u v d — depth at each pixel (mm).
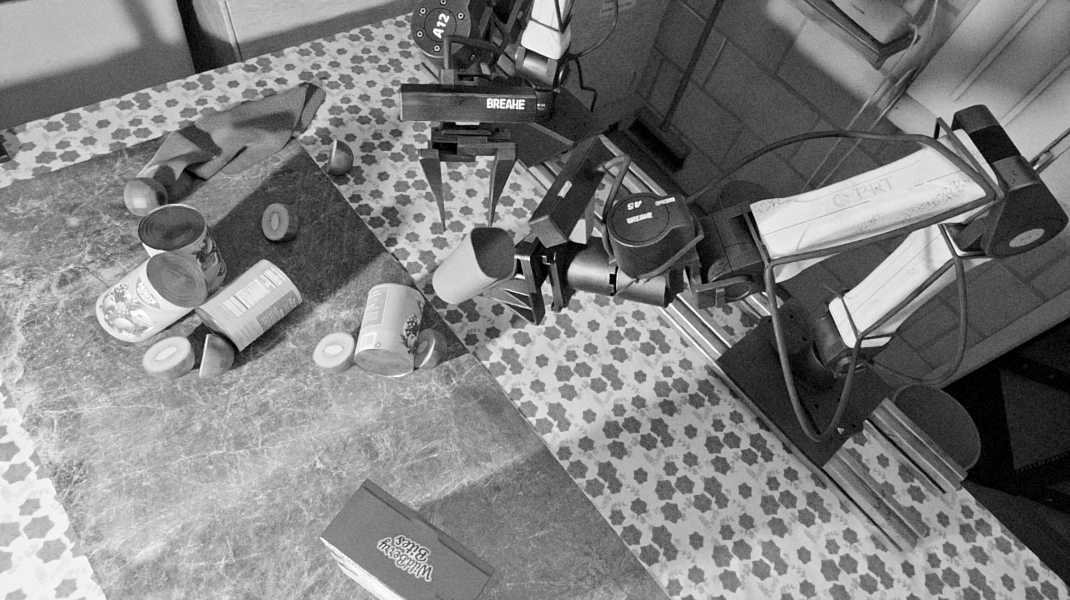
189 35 1538
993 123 489
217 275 815
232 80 1042
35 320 757
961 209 462
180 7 1465
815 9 1461
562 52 918
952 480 825
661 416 843
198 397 742
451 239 943
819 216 519
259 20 1207
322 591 655
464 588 500
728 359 859
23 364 726
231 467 706
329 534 504
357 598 657
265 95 1037
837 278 1991
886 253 1814
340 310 841
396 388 794
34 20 1117
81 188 871
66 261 807
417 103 531
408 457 749
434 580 499
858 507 805
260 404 751
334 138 1013
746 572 749
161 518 665
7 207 834
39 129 916
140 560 640
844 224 512
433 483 737
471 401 803
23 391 710
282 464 718
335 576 665
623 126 2483
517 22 620
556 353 867
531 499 748
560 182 528
